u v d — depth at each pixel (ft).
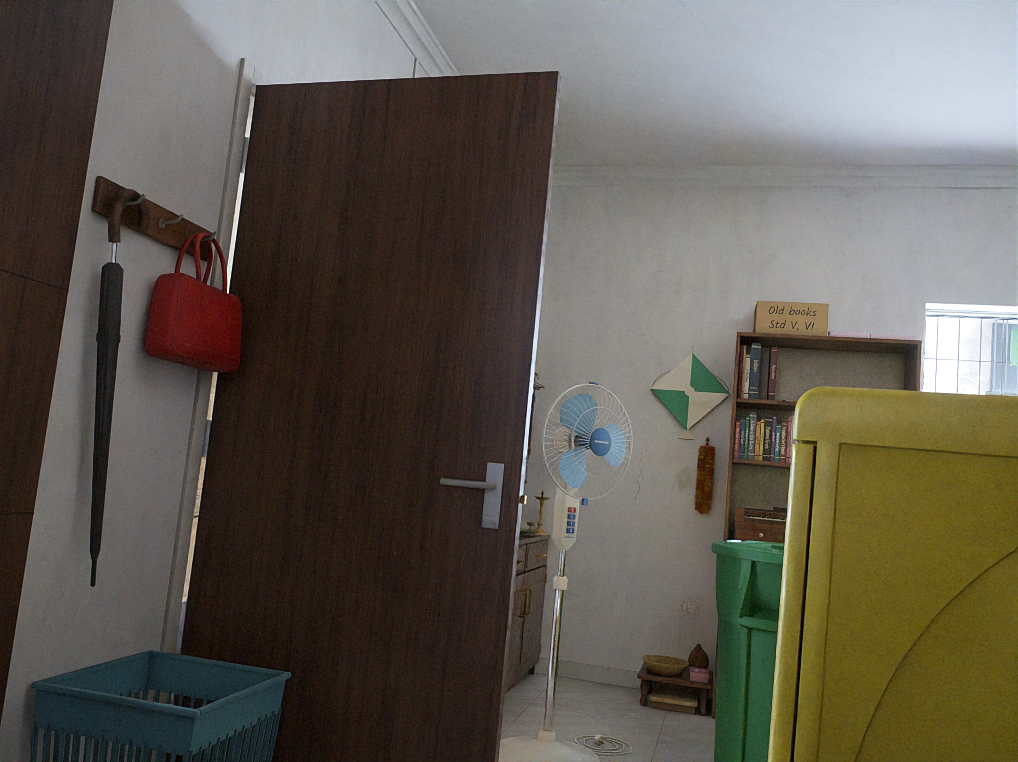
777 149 14.335
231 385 7.558
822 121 13.134
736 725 9.695
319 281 7.452
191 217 7.241
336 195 7.522
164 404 7.053
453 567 6.762
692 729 12.444
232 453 7.462
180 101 7.008
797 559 6.518
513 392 6.820
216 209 7.575
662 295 15.482
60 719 5.710
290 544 7.187
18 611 5.724
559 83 7.140
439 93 7.373
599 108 13.423
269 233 7.663
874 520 6.355
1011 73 11.213
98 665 6.337
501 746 10.430
